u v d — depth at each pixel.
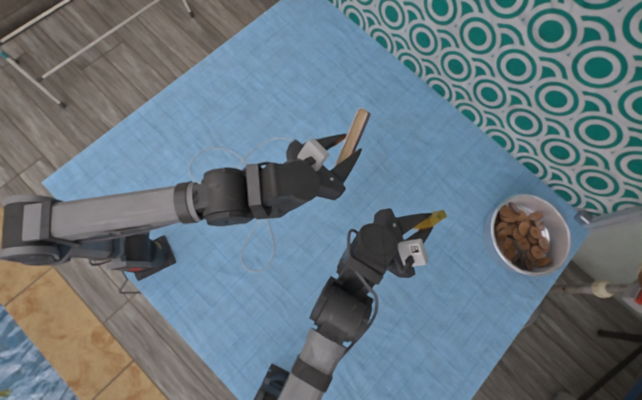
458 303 0.907
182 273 0.875
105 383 1.594
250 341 0.845
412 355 0.865
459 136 1.036
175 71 2.037
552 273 0.947
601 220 0.927
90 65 2.005
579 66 0.715
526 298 0.924
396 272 0.586
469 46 0.870
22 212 0.464
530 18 0.717
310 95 1.034
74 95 1.950
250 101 1.014
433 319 0.892
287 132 0.997
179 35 2.102
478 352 0.879
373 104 1.042
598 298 1.873
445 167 1.006
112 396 1.582
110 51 2.038
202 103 1.000
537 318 1.821
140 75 2.012
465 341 0.883
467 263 0.937
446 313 0.898
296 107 1.020
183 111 0.989
